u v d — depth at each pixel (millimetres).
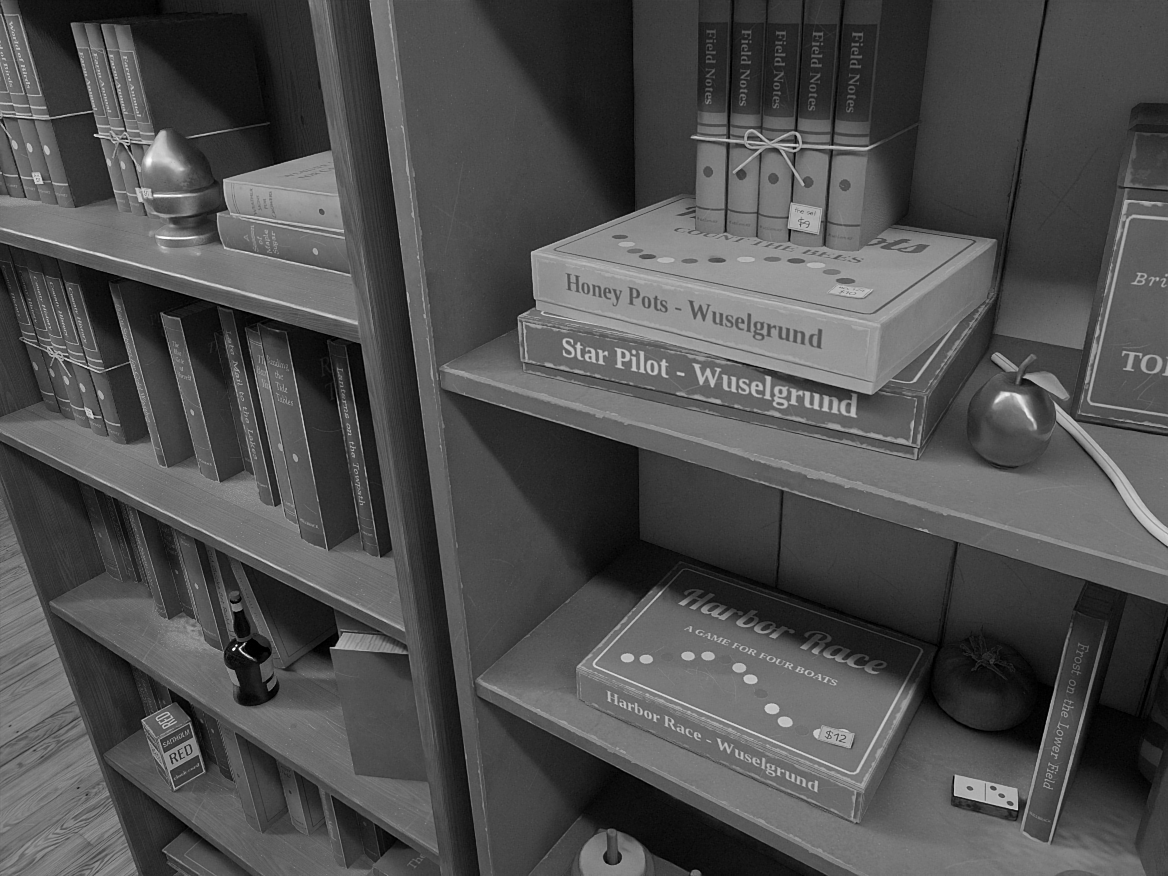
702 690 829
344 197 751
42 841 2106
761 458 622
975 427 588
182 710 1628
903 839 741
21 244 1116
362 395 987
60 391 1394
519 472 897
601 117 867
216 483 1229
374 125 741
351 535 1108
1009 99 715
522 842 1072
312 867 1487
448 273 756
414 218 715
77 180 1198
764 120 688
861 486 586
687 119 873
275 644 1373
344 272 922
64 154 1178
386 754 1187
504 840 1039
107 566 1609
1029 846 731
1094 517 546
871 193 687
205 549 1359
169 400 1247
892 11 638
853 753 761
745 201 720
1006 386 574
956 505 562
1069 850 727
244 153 1161
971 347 683
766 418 654
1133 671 831
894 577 937
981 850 730
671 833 1141
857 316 580
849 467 606
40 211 1195
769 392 643
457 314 776
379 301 789
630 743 839
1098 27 664
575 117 837
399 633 964
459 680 926
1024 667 822
